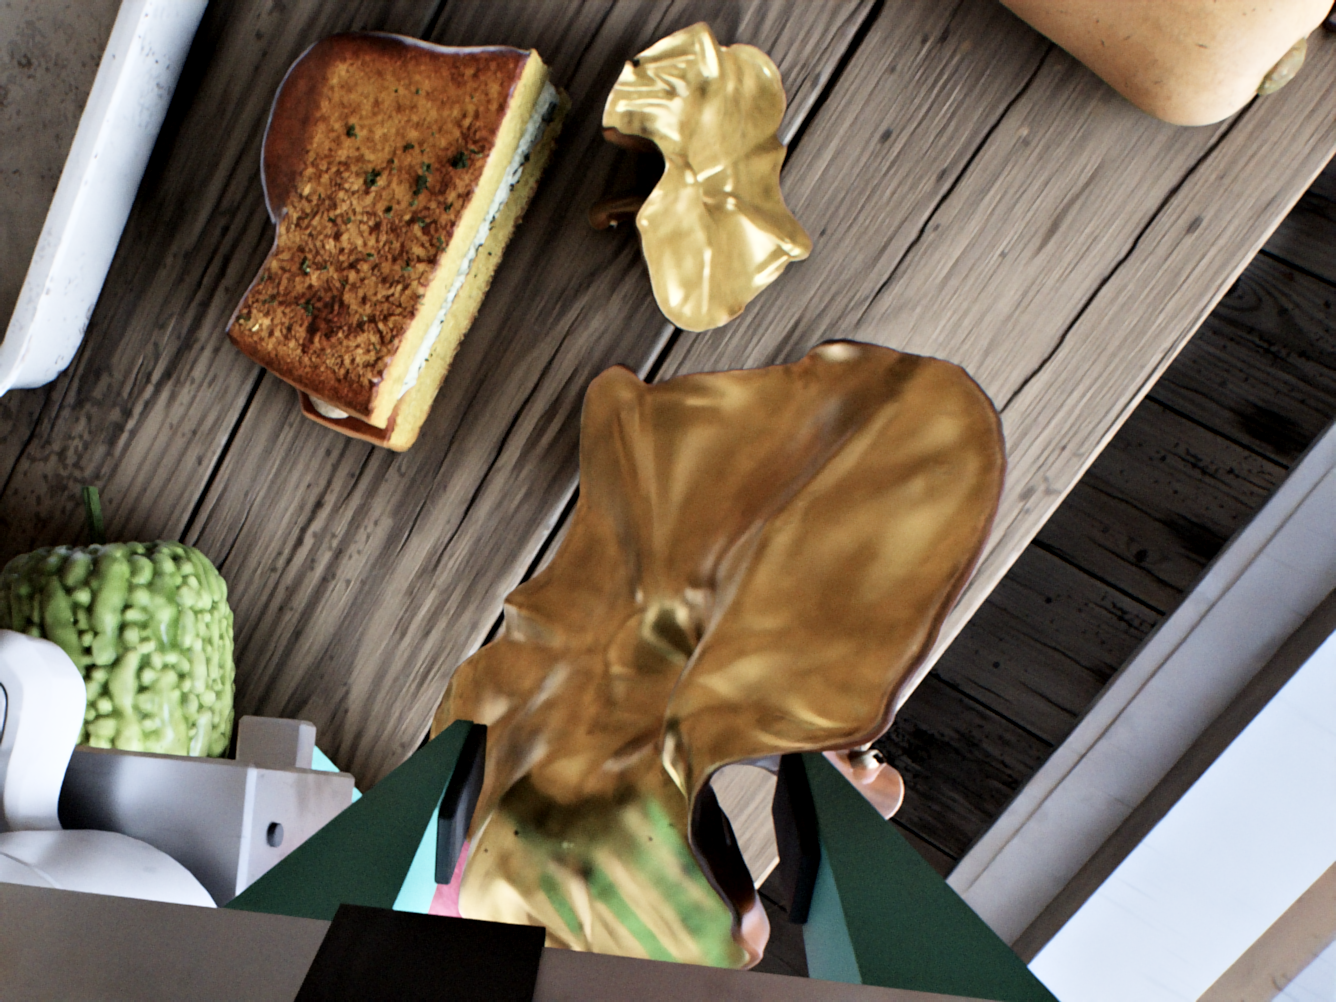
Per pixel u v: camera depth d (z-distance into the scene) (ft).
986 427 0.432
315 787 1.079
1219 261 1.230
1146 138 1.237
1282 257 3.397
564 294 1.495
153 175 1.694
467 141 1.364
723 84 1.288
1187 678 3.257
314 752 1.286
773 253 1.364
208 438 1.730
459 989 0.228
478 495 1.583
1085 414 1.299
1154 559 3.642
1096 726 3.392
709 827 0.482
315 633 1.712
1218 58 1.102
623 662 0.562
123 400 1.776
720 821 0.493
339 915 0.252
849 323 1.375
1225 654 3.213
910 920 0.401
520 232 1.504
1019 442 1.328
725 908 0.497
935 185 1.318
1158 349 1.263
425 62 1.364
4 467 1.882
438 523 1.611
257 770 0.946
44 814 0.919
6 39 1.734
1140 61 1.139
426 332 1.464
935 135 1.311
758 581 0.475
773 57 1.359
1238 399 3.494
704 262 1.319
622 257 1.460
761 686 0.463
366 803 0.489
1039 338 1.304
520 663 0.622
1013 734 3.874
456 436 1.581
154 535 1.794
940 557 0.431
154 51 1.556
